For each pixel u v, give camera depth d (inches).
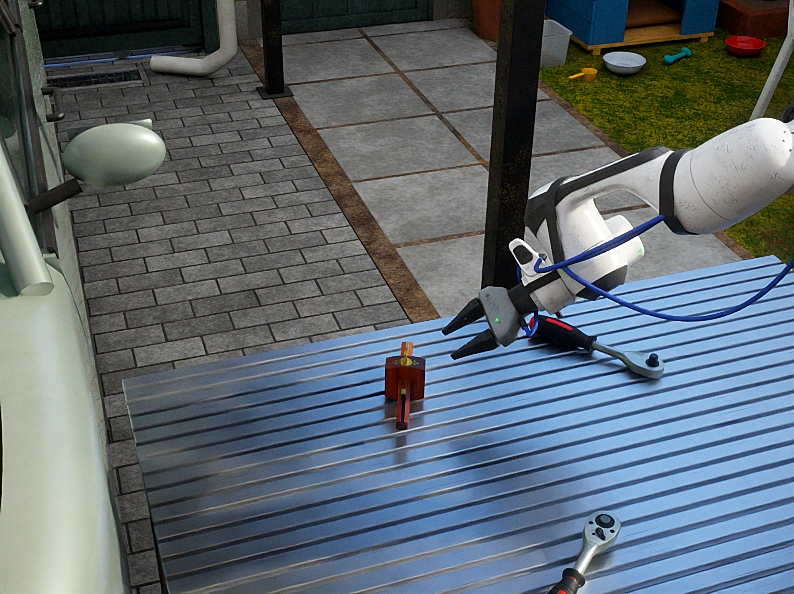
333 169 158.29
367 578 55.43
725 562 57.05
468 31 210.69
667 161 53.77
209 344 120.31
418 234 141.82
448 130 170.39
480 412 67.03
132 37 193.75
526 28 84.11
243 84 186.22
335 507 59.79
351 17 209.98
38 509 49.28
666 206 53.31
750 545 57.71
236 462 62.85
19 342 57.22
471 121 173.47
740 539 58.08
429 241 140.54
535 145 165.94
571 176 60.15
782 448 64.47
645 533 58.38
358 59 196.88
